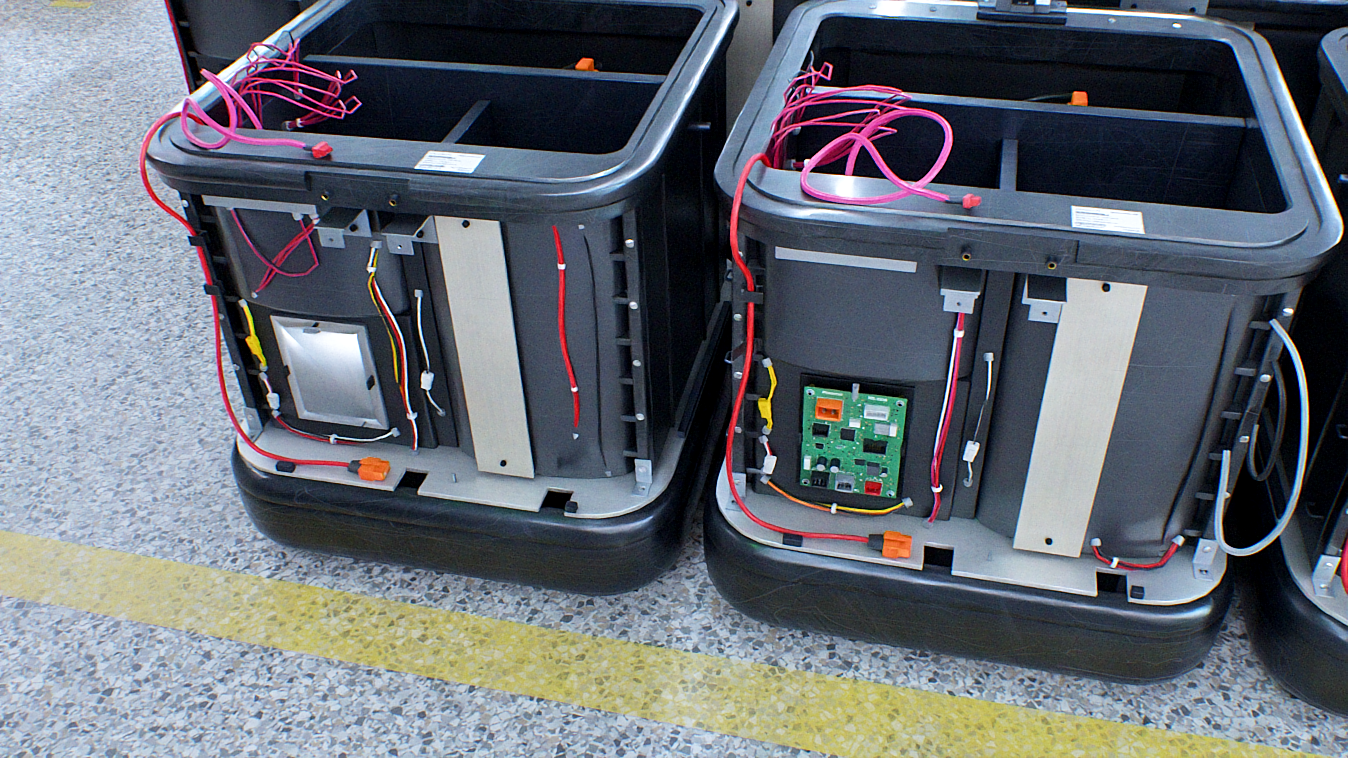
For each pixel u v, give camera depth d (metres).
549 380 1.217
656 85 1.279
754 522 1.234
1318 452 1.172
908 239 0.962
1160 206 0.972
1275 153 1.044
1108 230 0.944
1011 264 0.960
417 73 1.337
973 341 1.094
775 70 1.228
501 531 1.276
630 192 1.046
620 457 1.282
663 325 1.261
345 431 1.361
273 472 1.327
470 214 1.061
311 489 1.317
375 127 1.393
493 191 1.033
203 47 1.845
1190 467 1.101
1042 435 1.093
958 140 1.232
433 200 1.053
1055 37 1.315
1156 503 1.128
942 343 1.084
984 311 1.075
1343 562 1.082
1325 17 1.378
